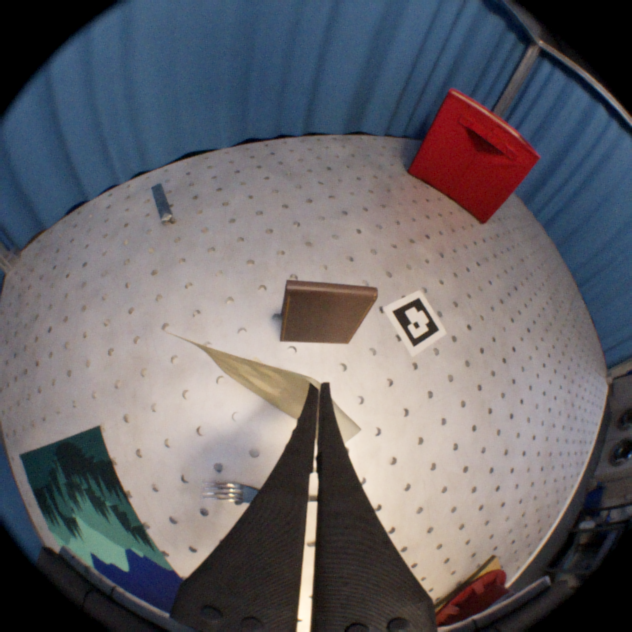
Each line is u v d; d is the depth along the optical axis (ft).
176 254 1.175
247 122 1.571
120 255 1.108
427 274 1.425
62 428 0.676
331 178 1.634
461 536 0.818
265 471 0.872
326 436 0.292
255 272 1.214
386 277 1.350
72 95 0.392
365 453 0.969
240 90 1.220
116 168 1.183
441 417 1.088
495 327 1.388
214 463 0.843
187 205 1.321
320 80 1.390
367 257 1.380
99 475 0.659
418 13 0.655
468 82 1.533
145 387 0.898
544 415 1.204
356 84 1.463
